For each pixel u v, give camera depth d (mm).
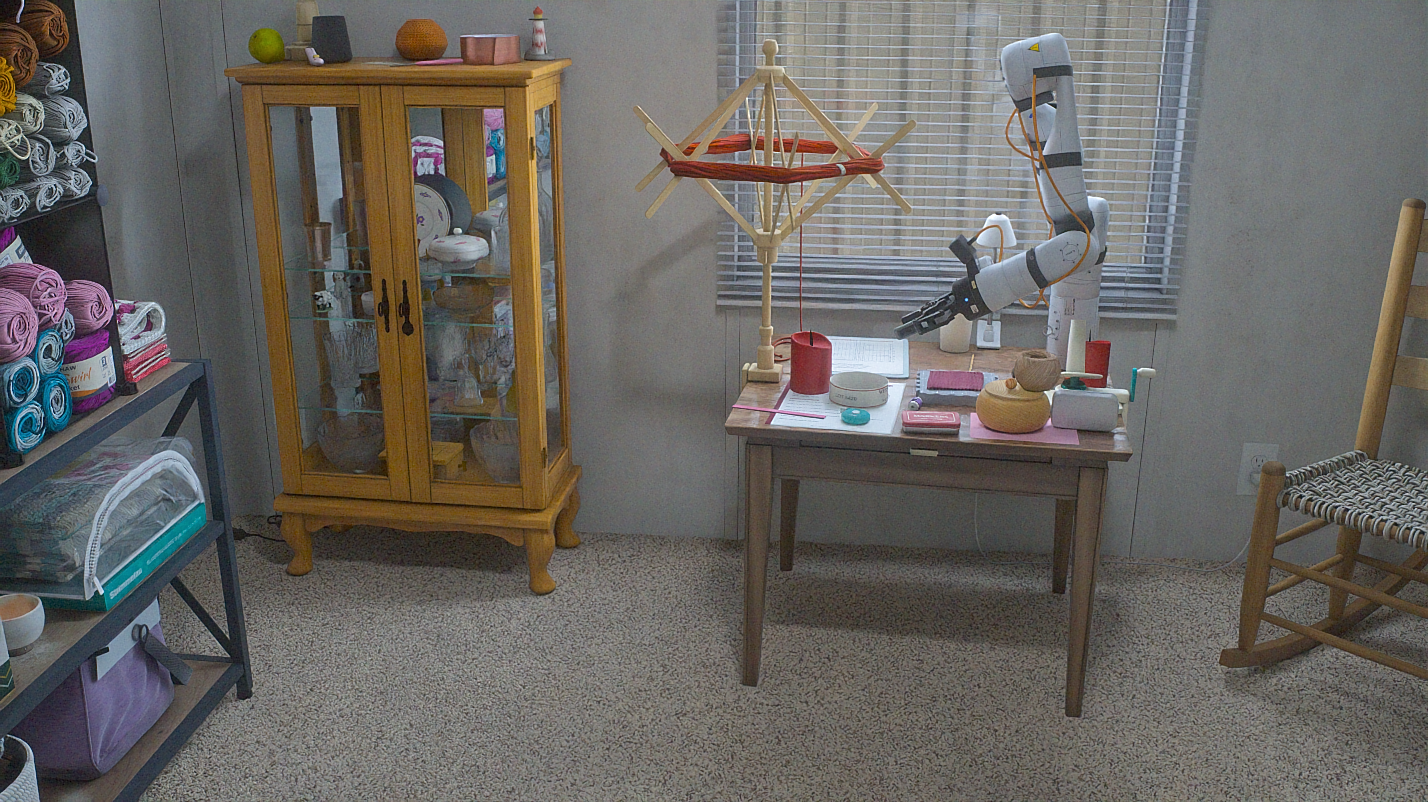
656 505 3068
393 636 2637
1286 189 2688
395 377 2699
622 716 2359
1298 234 2714
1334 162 2660
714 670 2514
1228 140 2669
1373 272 2723
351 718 2342
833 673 2498
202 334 3031
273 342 2712
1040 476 2231
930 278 2796
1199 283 2770
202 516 2247
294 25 2793
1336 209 2690
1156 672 2503
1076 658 2317
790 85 2313
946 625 2684
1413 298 2438
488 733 2312
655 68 2745
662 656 2561
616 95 2771
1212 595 2809
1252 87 2630
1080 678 2330
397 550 3001
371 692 2428
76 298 1912
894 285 2873
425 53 2635
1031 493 2241
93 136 2557
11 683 1736
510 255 2585
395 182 2564
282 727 2311
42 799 1980
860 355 2634
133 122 2701
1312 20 2576
